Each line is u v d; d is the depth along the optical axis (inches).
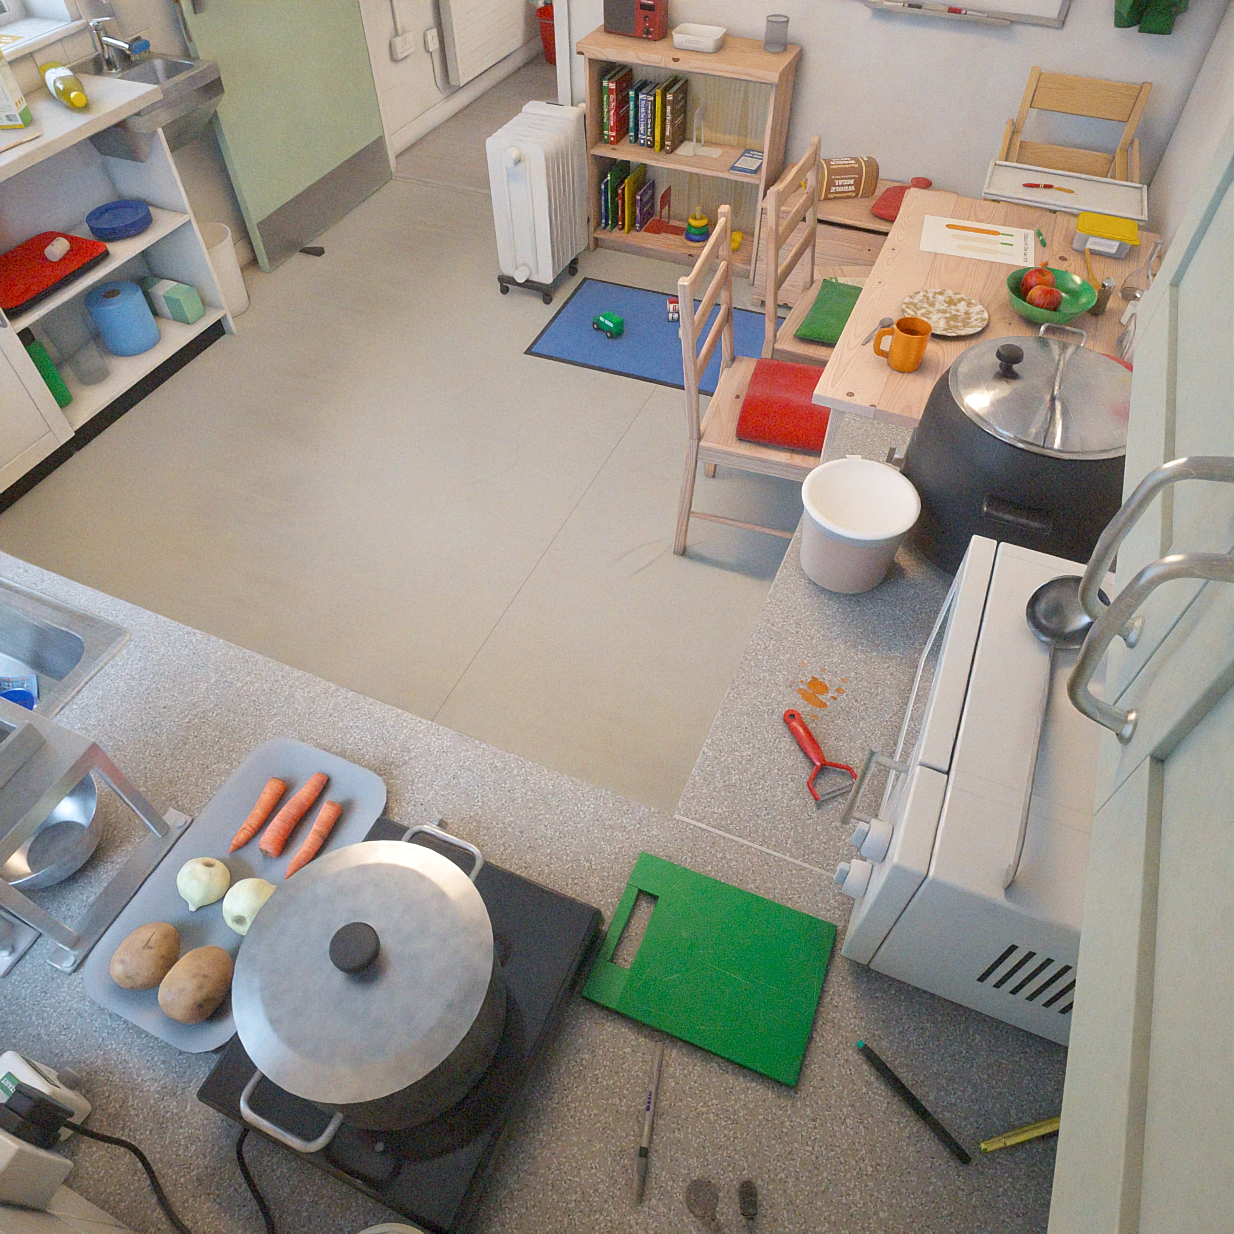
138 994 37.11
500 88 197.43
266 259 143.10
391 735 45.80
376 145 159.93
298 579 101.18
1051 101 110.48
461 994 28.95
